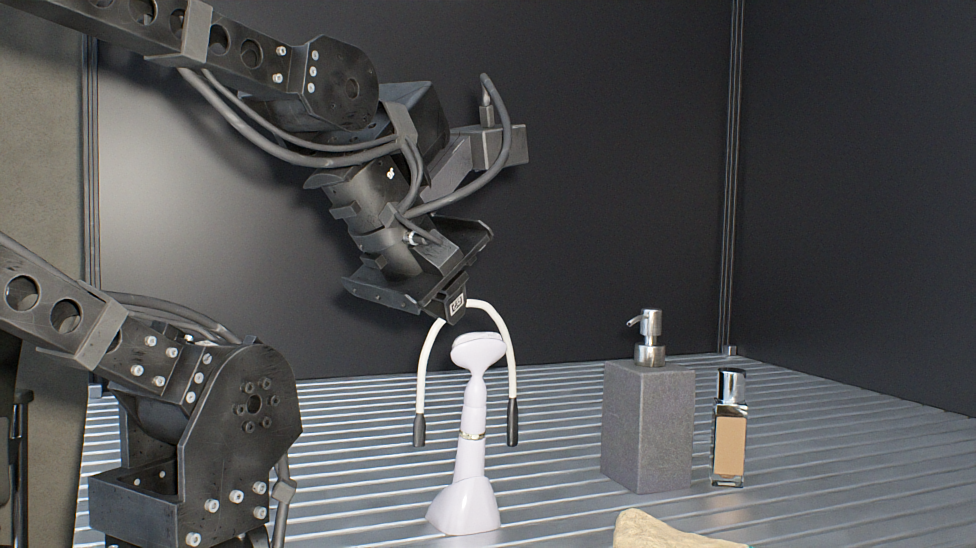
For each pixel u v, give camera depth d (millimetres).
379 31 1358
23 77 1770
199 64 508
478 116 1441
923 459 1000
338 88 582
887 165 1329
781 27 1535
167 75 1235
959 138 1211
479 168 697
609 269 1575
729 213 1651
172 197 1255
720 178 1659
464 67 1422
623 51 1543
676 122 1605
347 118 592
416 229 612
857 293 1390
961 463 981
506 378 1406
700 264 1658
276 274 1328
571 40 1498
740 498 856
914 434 1105
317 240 1349
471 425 748
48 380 1845
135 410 528
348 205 633
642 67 1563
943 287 1241
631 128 1565
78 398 1873
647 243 1603
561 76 1497
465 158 699
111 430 1042
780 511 821
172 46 480
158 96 1233
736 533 764
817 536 759
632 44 1550
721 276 1674
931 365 1262
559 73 1495
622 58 1544
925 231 1268
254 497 526
